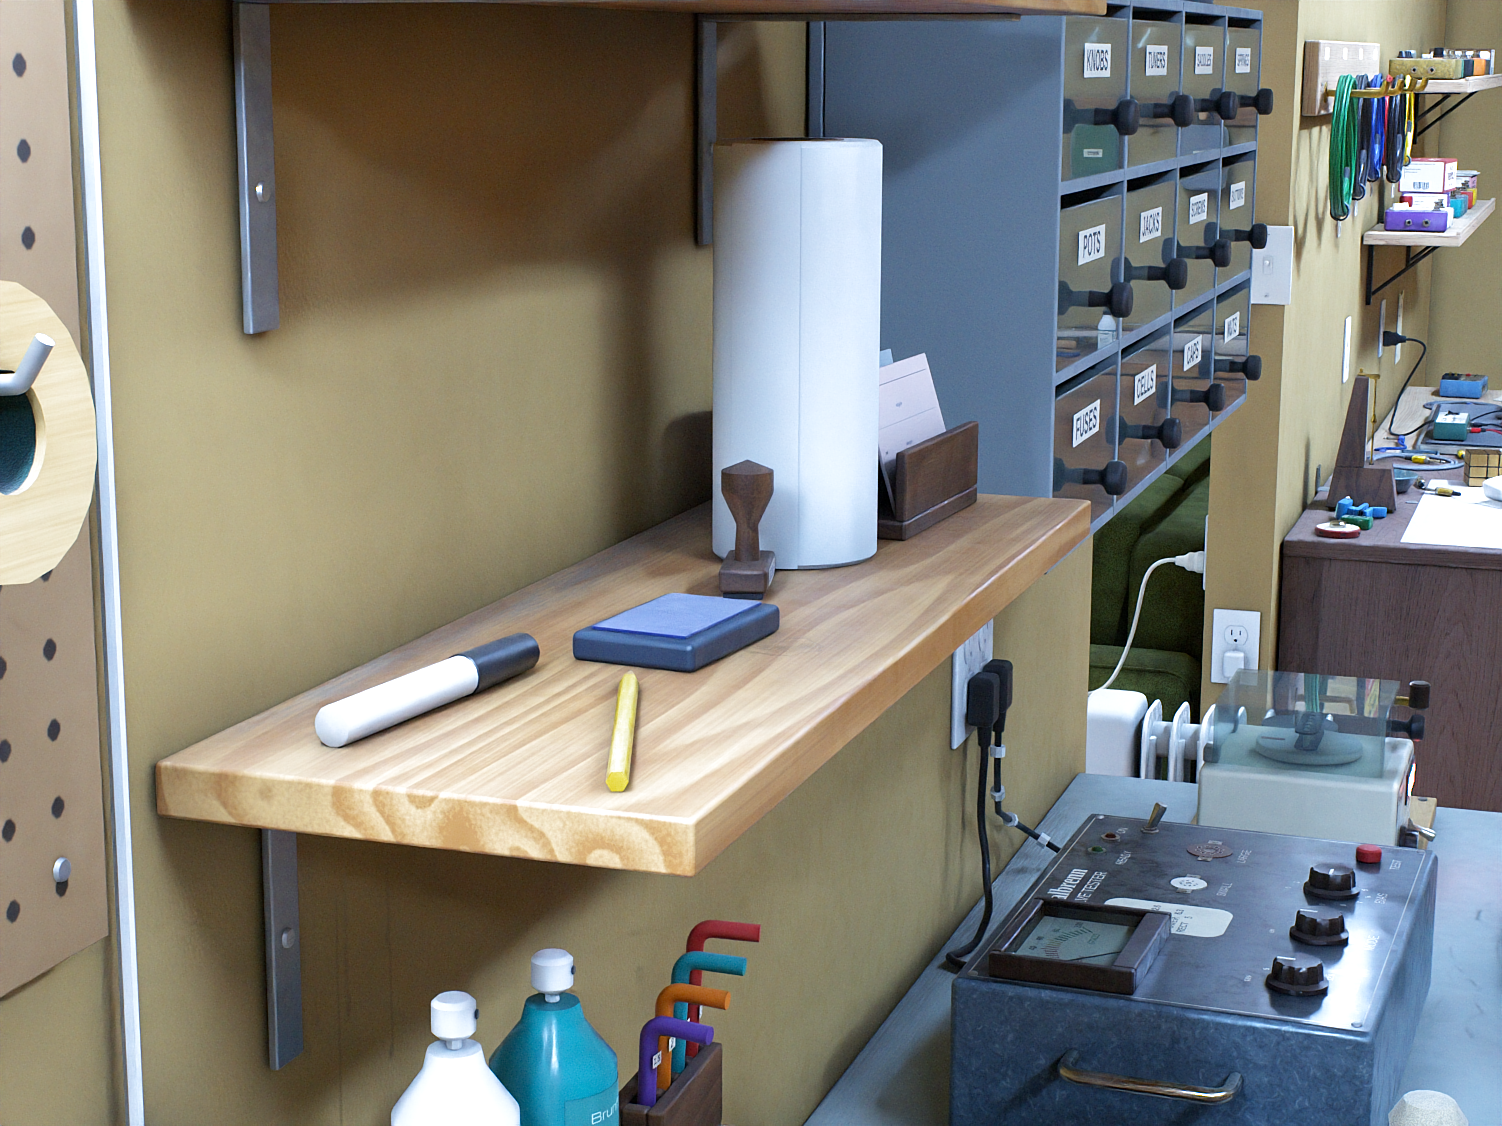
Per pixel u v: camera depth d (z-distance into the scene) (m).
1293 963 1.553
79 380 0.688
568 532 1.204
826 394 1.176
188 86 0.861
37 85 0.743
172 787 0.864
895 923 1.833
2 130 0.729
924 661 1.064
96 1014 0.846
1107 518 1.678
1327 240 4.194
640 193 1.262
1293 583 3.873
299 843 0.972
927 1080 1.705
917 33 1.471
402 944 1.064
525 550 1.157
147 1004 0.876
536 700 0.950
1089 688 4.034
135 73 0.830
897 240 1.498
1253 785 2.062
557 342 1.176
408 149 1.019
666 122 1.289
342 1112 1.022
